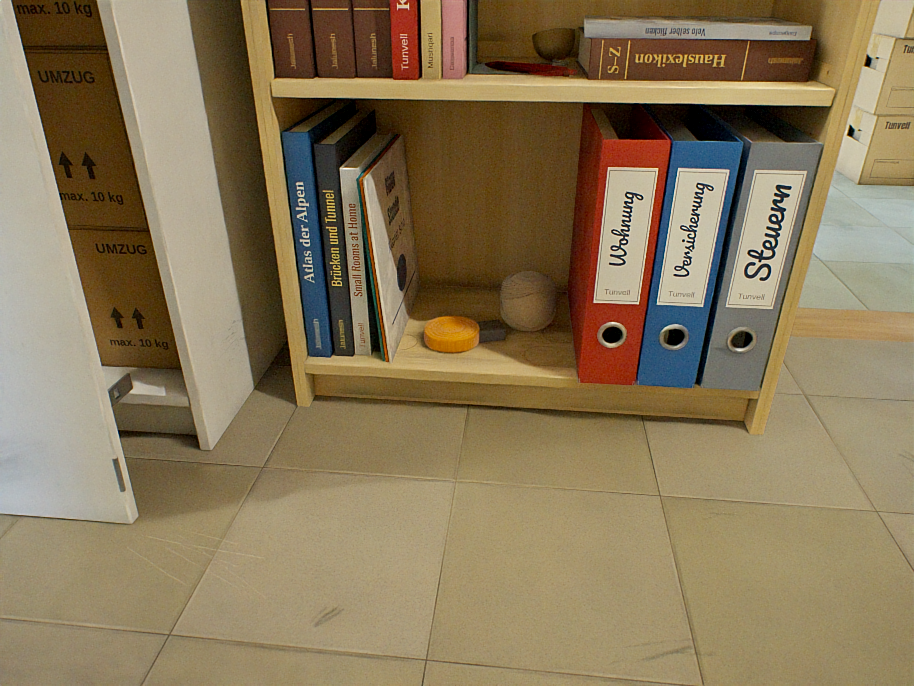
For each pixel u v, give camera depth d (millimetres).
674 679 603
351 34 760
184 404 858
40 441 733
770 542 748
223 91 872
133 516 772
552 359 953
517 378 920
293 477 845
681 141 739
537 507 797
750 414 923
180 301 790
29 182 606
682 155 746
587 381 897
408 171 1083
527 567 717
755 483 834
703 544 745
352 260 894
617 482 836
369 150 930
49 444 733
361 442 908
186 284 802
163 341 888
